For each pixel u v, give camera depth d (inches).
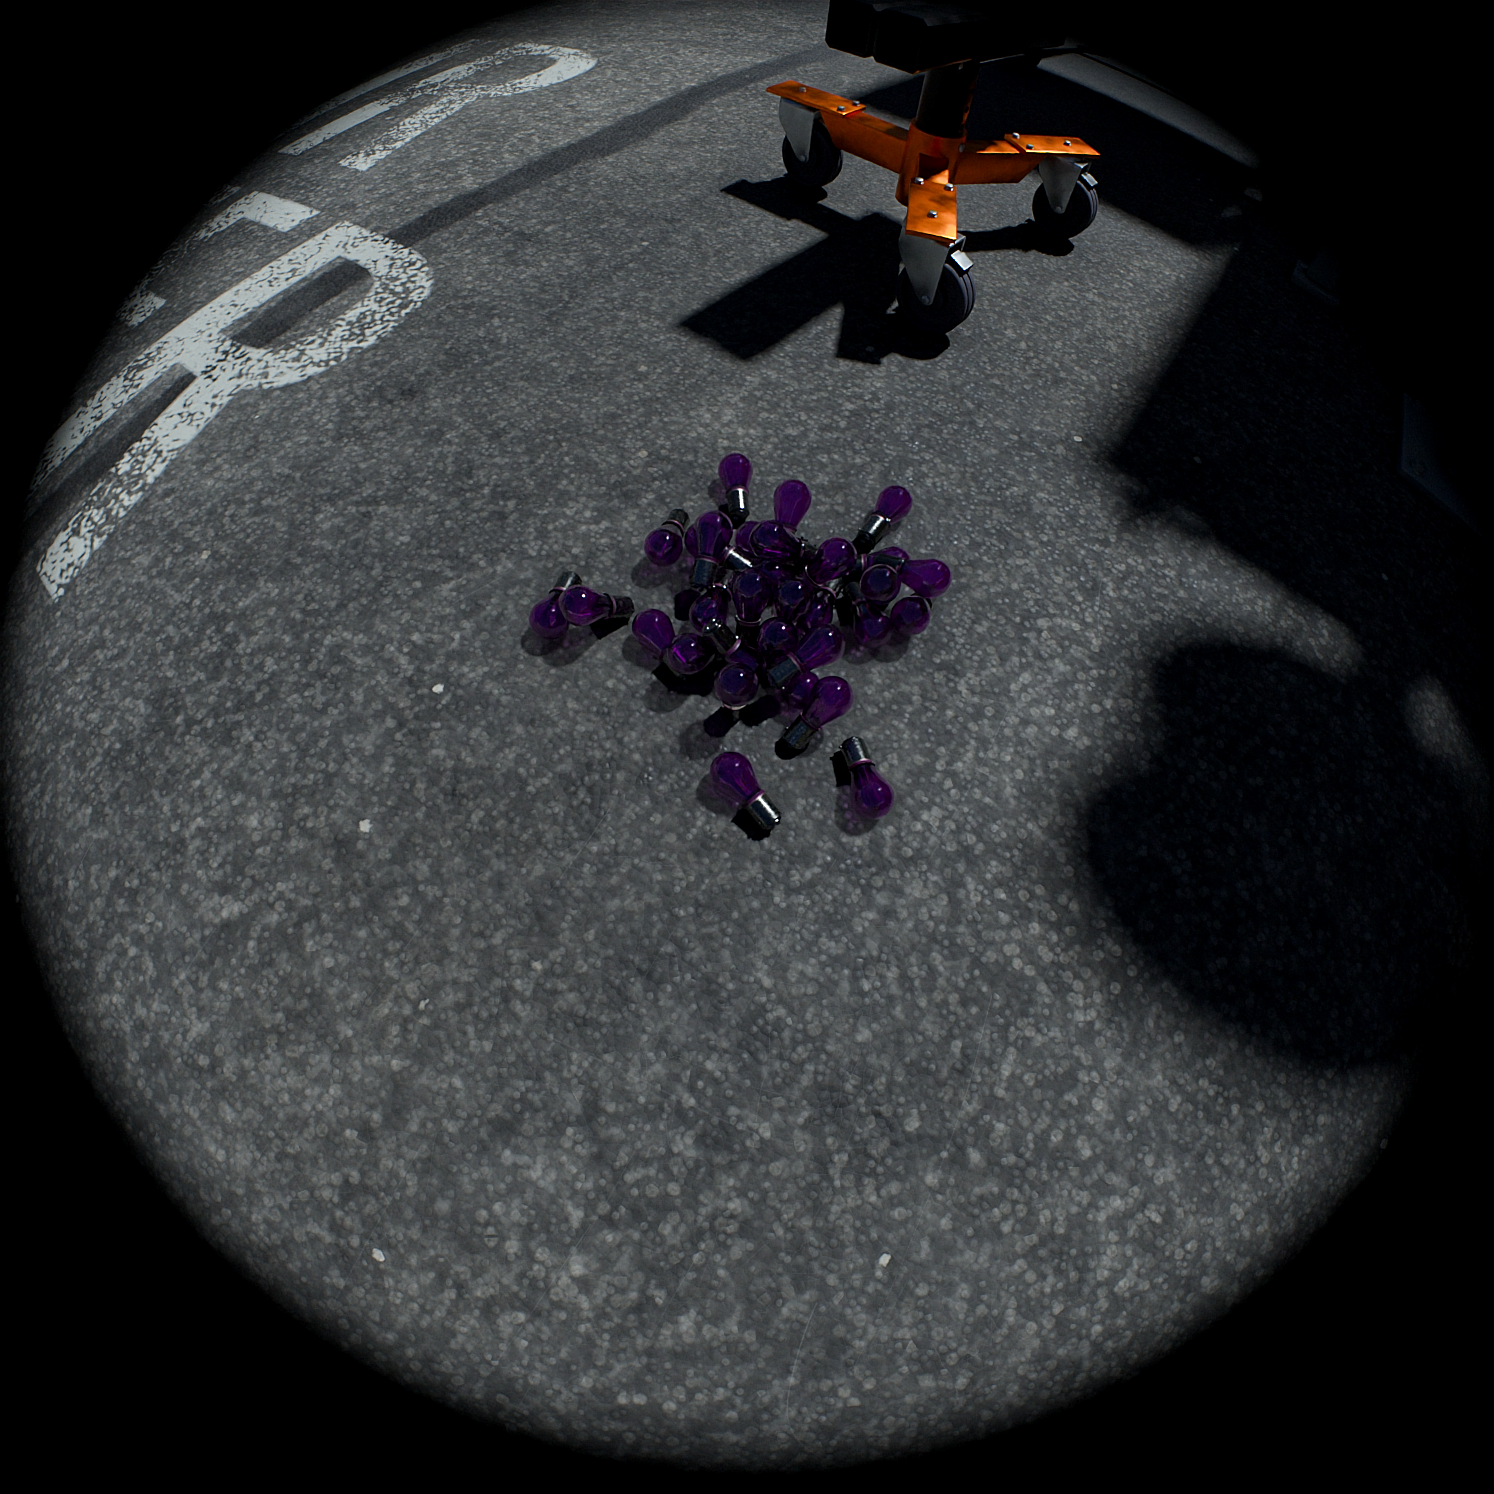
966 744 16.08
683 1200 11.79
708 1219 11.67
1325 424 22.83
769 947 13.84
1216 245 28.23
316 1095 11.99
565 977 13.33
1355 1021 13.72
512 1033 12.81
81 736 14.59
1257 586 18.93
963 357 22.23
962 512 19.18
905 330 22.64
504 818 14.61
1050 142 23.30
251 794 14.39
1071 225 25.75
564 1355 10.45
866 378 21.37
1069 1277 11.45
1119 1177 12.28
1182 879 14.99
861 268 24.16
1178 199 30.13
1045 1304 11.23
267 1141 11.51
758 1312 11.03
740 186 26.40
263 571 16.89
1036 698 16.75
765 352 21.59
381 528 17.68
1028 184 28.67
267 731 15.04
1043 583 18.30
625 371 20.80
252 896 13.46
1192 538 19.50
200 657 15.72
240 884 13.54
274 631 16.16
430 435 19.21
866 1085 12.85
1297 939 14.51
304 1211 11.05
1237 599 18.64
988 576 18.26
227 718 15.10
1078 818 15.47
